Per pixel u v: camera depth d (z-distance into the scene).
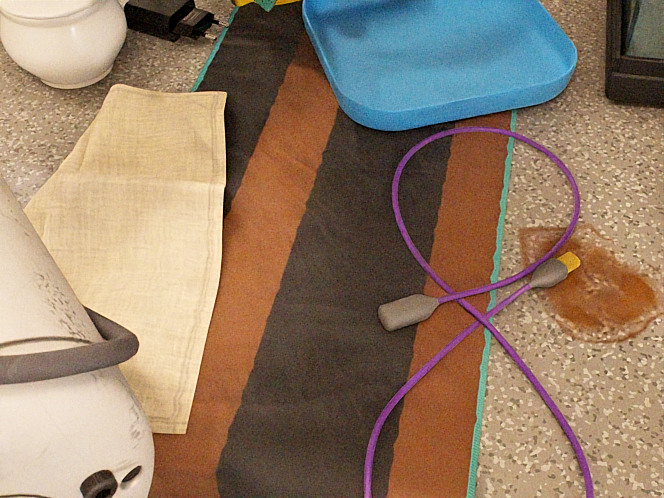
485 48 0.649
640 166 0.563
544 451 0.424
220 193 0.515
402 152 0.575
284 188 0.553
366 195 0.547
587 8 0.690
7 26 0.589
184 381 0.451
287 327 0.476
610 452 0.423
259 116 0.602
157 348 0.461
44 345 0.175
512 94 0.579
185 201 0.513
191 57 0.653
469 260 0.509
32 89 0.628
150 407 0.437
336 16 0.681
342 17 0.680
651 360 0.460
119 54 0.656
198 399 0.445
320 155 0.574
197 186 0.515
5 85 0.631
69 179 0.508
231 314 0.483
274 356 0.463
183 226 0.512
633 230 0.524
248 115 0.603
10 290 0.183
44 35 0.580
